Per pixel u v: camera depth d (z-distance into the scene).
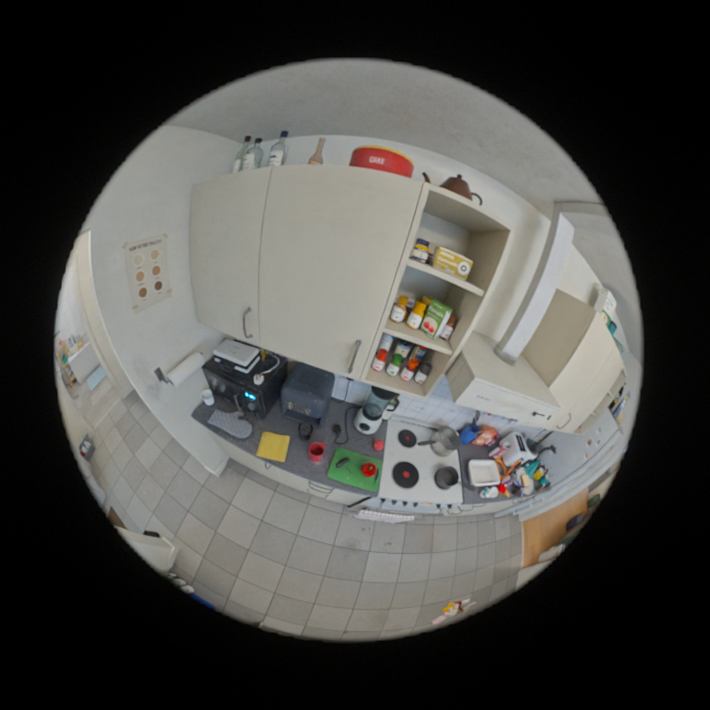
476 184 0.440
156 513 0.553
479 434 1.073
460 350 0.554
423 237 0.633
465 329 0.526
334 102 0.205
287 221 0.450
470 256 0.567
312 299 0.580
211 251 0.543
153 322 0.508
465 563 0.721
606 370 0.321
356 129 0.374
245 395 0.873
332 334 0.636
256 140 0.372
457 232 0.579
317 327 0.634
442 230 0.594
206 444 1.035
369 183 0.353
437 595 0.447
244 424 0.901
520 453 0.852
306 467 0.827
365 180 0.349
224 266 0.572
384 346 0.822
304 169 0.349
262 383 0.908
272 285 0.580
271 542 0.867
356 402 1.264
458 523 1.162
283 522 1.055
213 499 0.992
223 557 0.579
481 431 1.020
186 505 0.812
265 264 0.541
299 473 0.790
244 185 0.387
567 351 0.441
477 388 0.456
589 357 0.363
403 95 0.132
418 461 0.977
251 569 0.586
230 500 1.056
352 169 0.335
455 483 0.802
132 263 0.310
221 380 0.868
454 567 0.712
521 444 0.921
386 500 0.826
